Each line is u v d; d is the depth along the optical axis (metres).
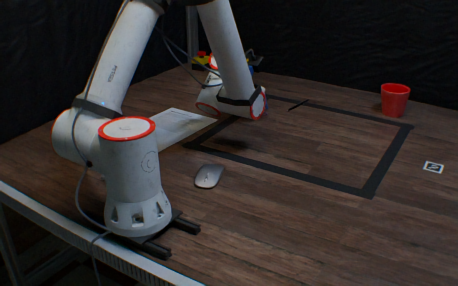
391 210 1.029
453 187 1.107
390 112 1.526
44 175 1.211
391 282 0.811
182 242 0.948
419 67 1.619
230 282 0.835
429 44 1.567
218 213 1.044
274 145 1.355
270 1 1.863
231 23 1.052
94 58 1.679
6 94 1.381
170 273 0.864
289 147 1.341
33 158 1.305
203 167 1.195
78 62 1.620
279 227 0.990
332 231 0.969
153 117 1.568
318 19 1.777
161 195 0.953
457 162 1.228
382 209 1.035
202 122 1.519
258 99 1.231
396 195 1.087
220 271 0.864
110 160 0.872
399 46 1.636
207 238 0.960
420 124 1.479
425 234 0.937
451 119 1.517
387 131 1.431
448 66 1.557
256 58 1.433
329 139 1.385
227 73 1.142
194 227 0.962
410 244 0.910
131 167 0.873
